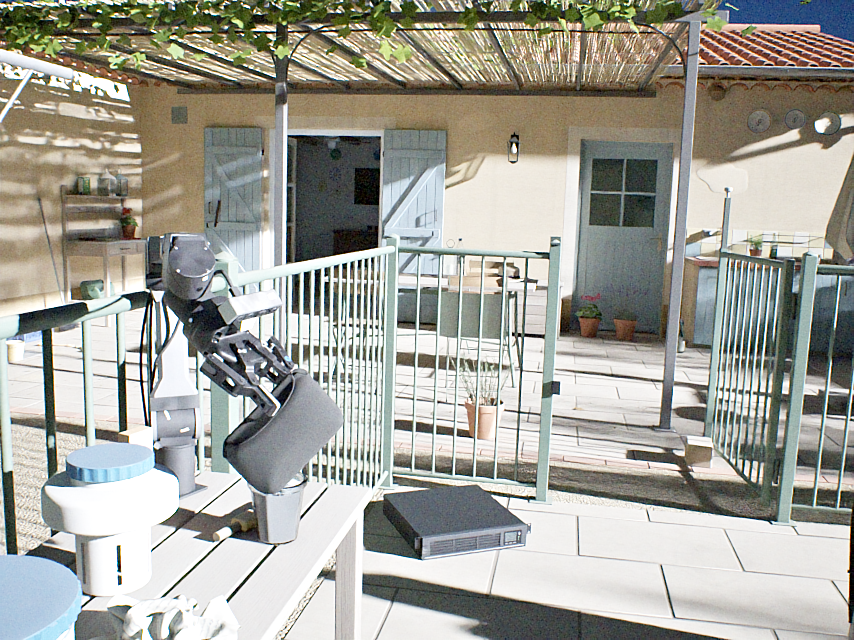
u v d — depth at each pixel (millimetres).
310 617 2434
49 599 716
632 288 8050
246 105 8849
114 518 924
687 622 2474
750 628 2444
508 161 8249
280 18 4608
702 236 8160
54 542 1127
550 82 7978
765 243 8057
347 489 1391
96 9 4828
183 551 1117
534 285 5877
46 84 7398
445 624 2422
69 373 5714
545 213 8426
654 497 3591
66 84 7697
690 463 4038
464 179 8530
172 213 9188
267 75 7854
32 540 2901
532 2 4566
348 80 8285
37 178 7364
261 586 1023
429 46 6103
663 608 2560
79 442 4105
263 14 4815
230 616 901
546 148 8330
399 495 3271
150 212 9236
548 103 8263
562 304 8526
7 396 1072
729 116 7960
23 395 5023
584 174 8500
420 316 8768
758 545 3079
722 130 7991
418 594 2609
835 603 2613
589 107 8194
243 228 8975
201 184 9074
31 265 7359
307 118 8744
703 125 8018
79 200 8038
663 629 2428
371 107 8601
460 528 2951
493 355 7016
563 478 3807
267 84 8773
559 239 3350
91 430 1277
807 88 7772
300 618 2426
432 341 7656
